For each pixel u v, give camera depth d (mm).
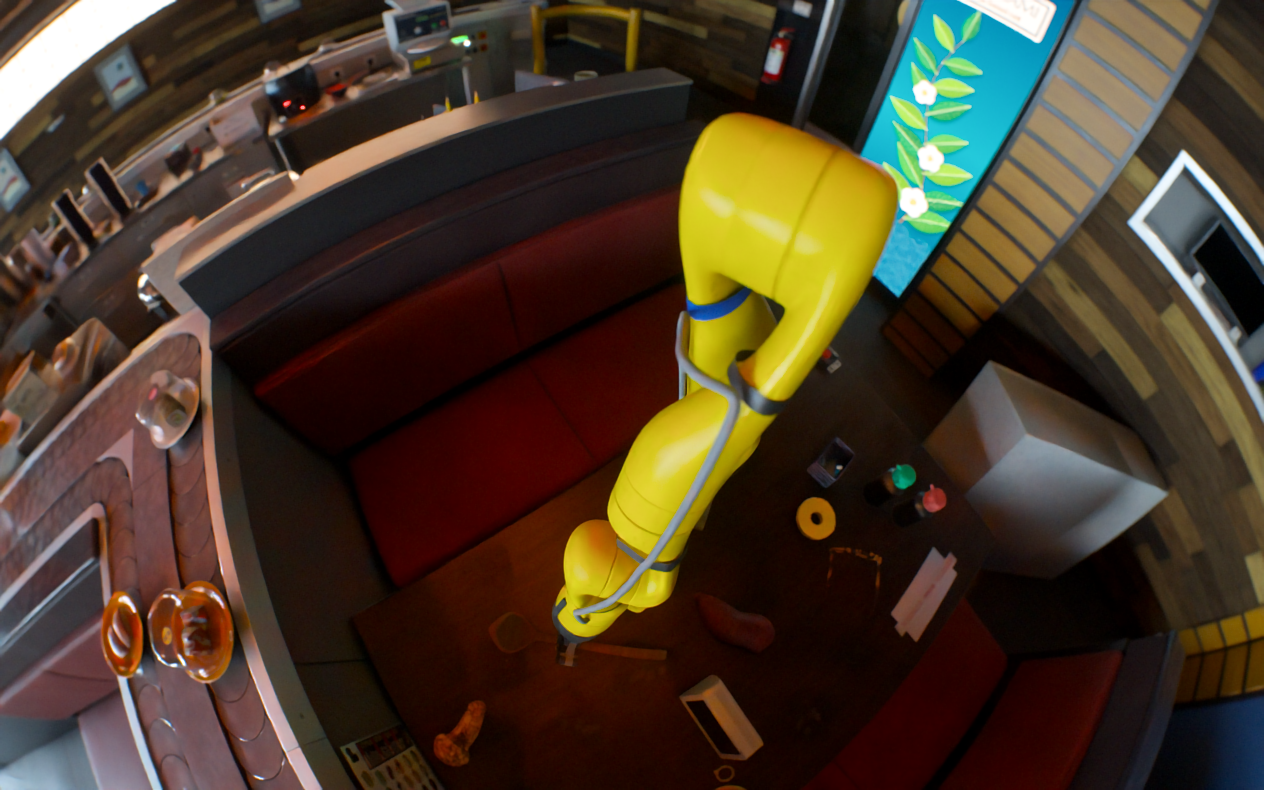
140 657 280
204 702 299
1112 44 475
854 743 773
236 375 696
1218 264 523
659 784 550
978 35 993
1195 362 675
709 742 596
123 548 378
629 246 1171
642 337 1408
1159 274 744
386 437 1171
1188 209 630
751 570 774
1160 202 750
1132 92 511
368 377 914
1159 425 893
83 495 397
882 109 1611
